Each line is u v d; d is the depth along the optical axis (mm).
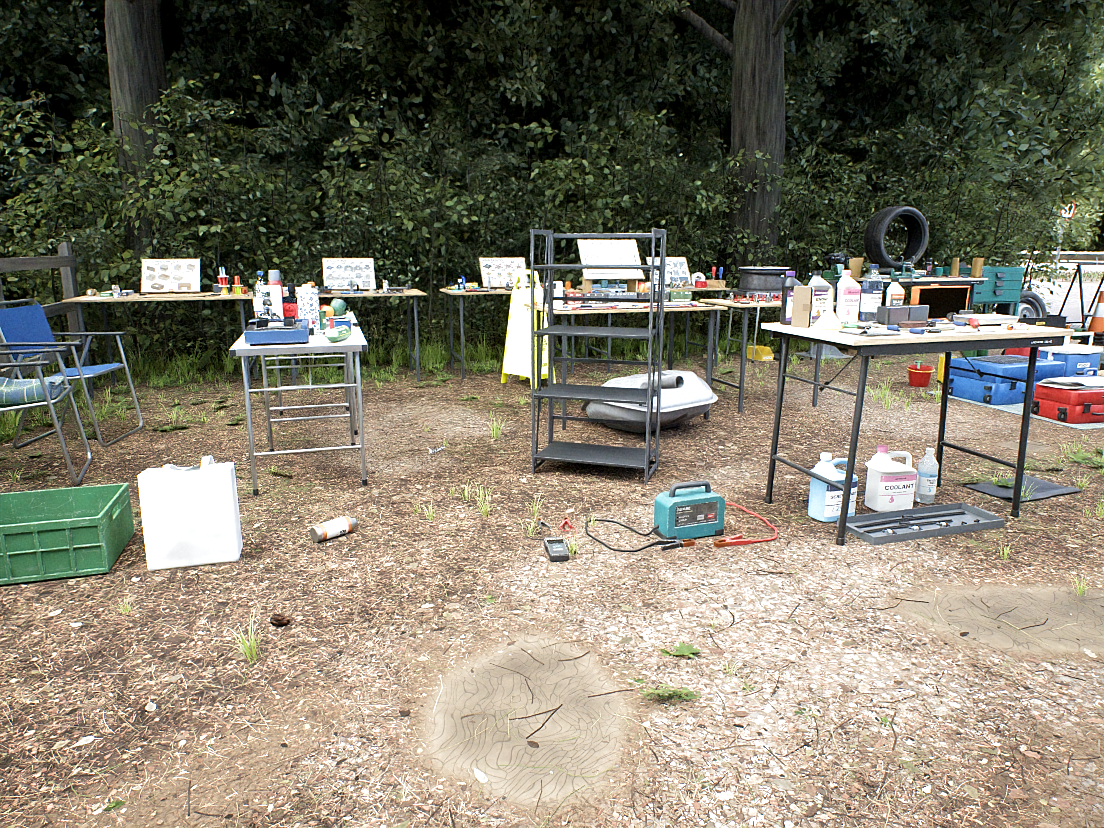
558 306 4689
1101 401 4817
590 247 5058
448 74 9295
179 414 4762
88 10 9340
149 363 6538
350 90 9570
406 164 9903
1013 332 2842
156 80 6994
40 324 4408
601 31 9217
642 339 3459
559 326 3830
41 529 2508
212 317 6726
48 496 2841
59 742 1721
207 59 10564
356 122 6094
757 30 7786
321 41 9732
